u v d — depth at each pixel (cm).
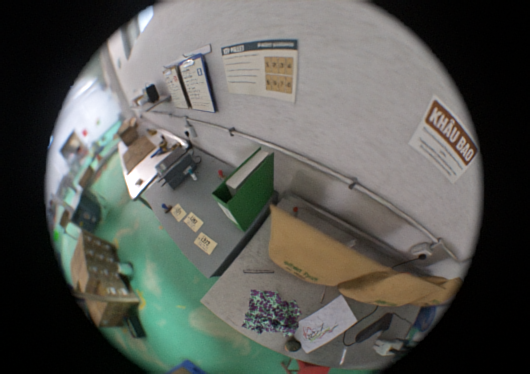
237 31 22.4
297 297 48.6
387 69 13.4
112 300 48.7
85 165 364.3
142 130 164.1
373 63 14.7
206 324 89.8
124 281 99.8
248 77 37.1
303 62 24.9
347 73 21.0
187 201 79.8
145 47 35.0
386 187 36.2
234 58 32.2
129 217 163.8
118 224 155.0
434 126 12.5
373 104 22.7
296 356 28.8
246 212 58.1
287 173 67.1
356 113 27.9
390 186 34.7
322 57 21.1
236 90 44.3
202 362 53.5
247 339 81.7
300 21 14.3
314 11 10.1
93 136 532.1
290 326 39.2
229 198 55.3
